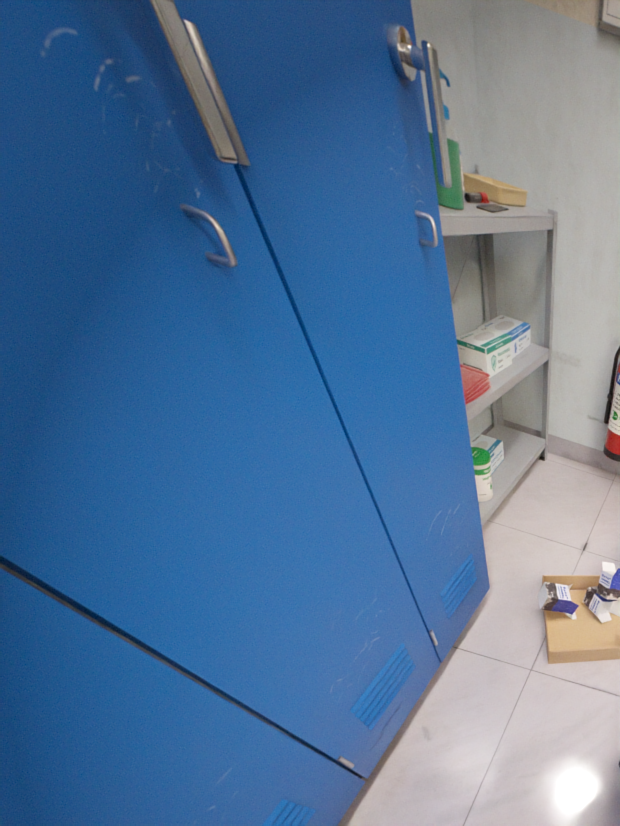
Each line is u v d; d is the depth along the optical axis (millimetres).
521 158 1101
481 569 990
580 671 1083
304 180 320
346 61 324
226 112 258
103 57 207
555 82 984
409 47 358
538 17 915
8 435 213
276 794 501
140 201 235
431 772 830
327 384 399
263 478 360
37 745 261
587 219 1172
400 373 496
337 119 331
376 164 378
